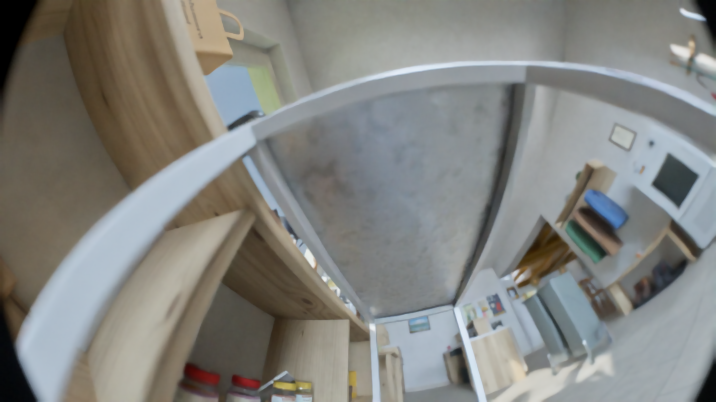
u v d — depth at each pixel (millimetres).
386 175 264
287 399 231
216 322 338
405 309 662
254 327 473
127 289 124
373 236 349
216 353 295
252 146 186
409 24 1297
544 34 1083
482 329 2225
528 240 2977
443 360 3048
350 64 1554
